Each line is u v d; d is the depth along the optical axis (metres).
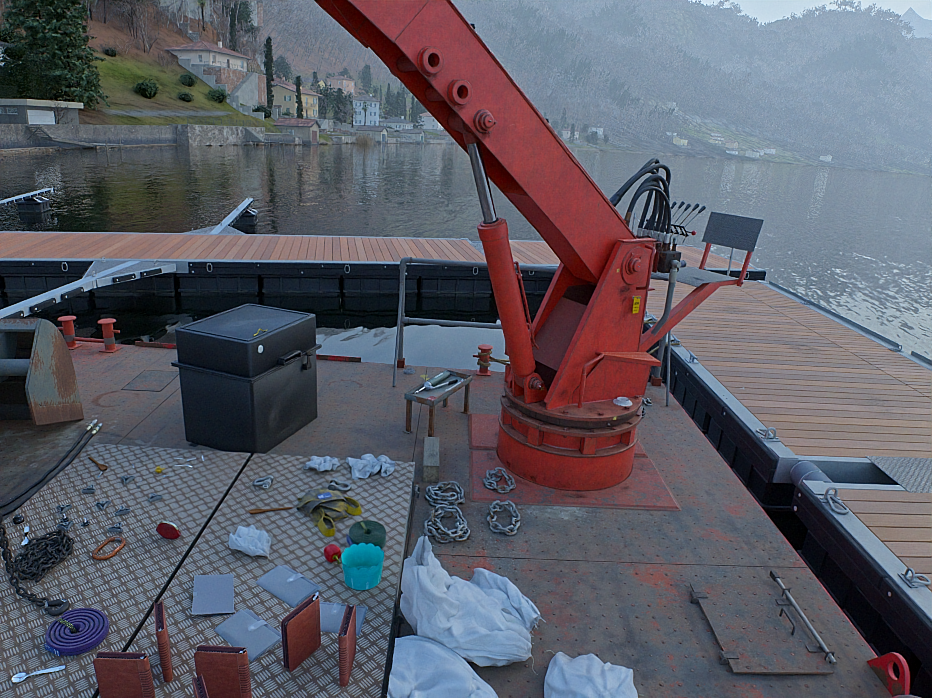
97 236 11.307
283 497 3.390
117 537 2.931
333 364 5.729
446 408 4.949
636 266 3.728
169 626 2.450
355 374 5.527
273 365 4.016
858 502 3.898
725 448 5.410
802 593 3.043
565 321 3.927
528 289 10.994
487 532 3.415
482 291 10.824
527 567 3.149
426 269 10.430
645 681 2.490
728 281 4.447
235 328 4.007
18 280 9.274
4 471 3.663
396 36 2.631
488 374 5.683
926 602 2.997
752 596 2.974
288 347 4.145
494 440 4.430
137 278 8.900
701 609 2.910
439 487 3.790
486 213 3.308
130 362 5.479
